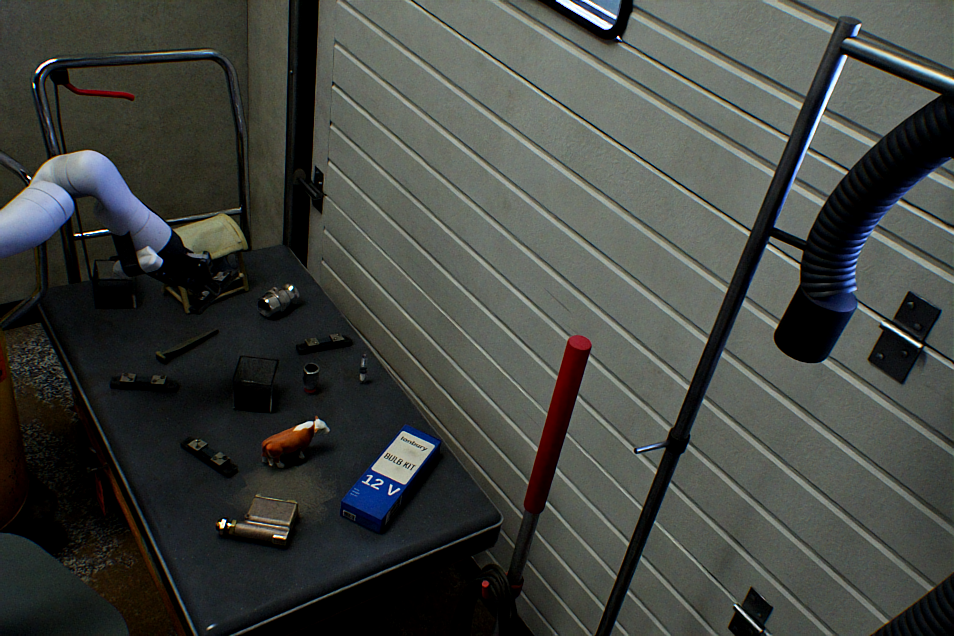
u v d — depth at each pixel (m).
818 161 1.282
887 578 1.375
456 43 1.846
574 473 1.905
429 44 1.918
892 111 1.186
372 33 2.076
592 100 1.588
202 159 2.834
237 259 2.335
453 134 1.934
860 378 1.323
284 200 2.544
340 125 2.298
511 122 1.773
